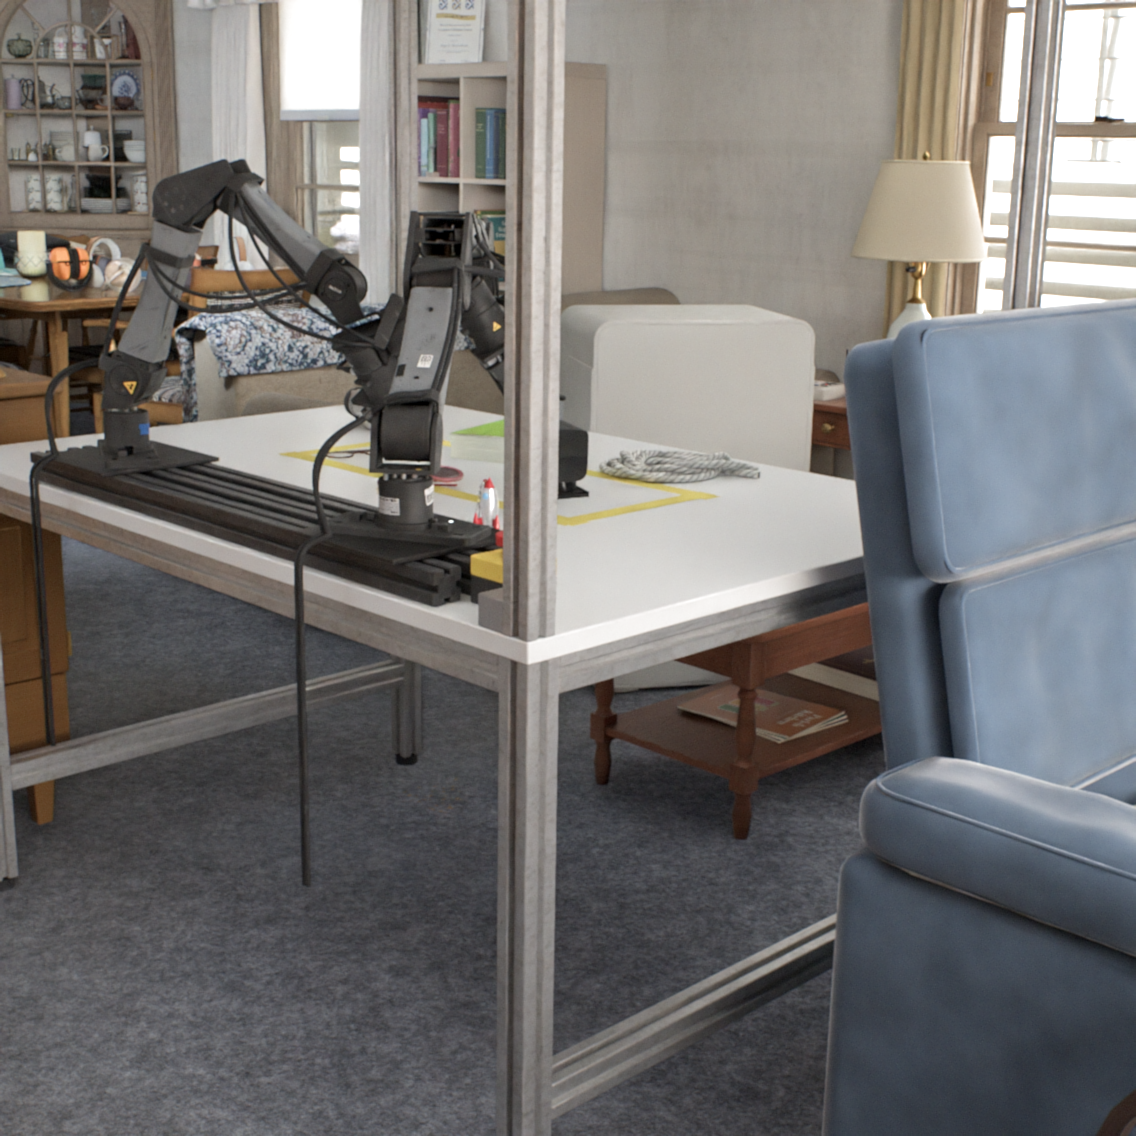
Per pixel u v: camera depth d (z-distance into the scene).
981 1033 1.687
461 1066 2.283
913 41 4.747
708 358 3.705
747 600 1.904
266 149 7.191
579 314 3.847
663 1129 2.143
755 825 3.122
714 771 3.069
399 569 1.815
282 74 7.085
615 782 3.323
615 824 3.116
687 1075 2.271
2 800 2.756
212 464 2.345
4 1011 2.402
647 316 3.740
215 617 4.429
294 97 7.050
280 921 2.701
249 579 2.036
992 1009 1.673
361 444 2.749
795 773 3.388
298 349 4.481
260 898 2.782
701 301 5.552
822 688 3.520
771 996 2.117
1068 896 1.571
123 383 2.302
